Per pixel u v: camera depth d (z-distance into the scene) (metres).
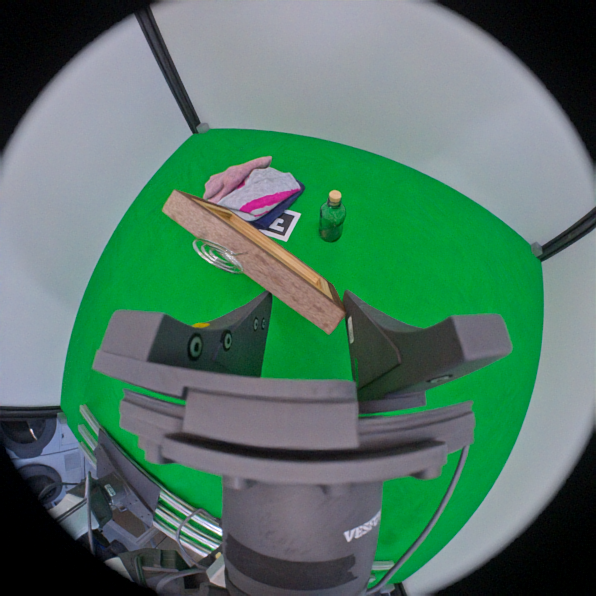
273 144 0.425
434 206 0.350
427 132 0.276
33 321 0.217
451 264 0.316
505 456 0.196
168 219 0.391
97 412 0.290
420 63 0.145
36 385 0.214
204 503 0.237
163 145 0.420
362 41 0.148
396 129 0.308
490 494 0.165
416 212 0.348
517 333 0.266
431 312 0.299
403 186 0.366
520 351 0.256
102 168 0.289
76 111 0.129
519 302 0.281
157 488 0.223
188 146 0.466
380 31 0.114
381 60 0.175
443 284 0.309
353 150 0.402
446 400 0.259
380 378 0.078
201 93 0.347
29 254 0.179
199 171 0.423
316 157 0.401
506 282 0.296
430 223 0.340
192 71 0.269
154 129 0.360
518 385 0.238
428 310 0.300
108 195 0.345
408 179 0.371
